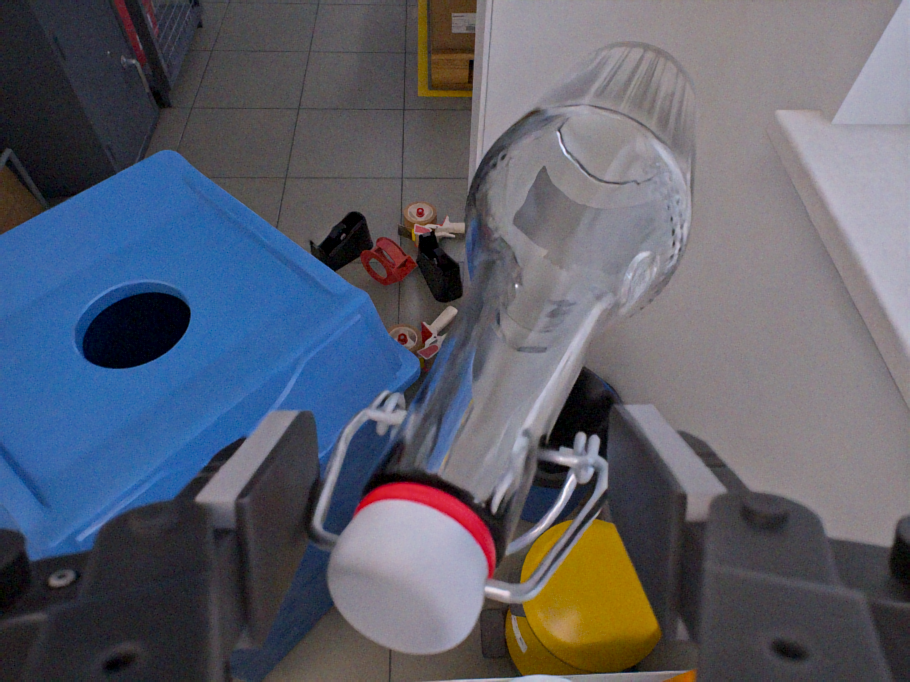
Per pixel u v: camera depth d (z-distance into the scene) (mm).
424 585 90
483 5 824
